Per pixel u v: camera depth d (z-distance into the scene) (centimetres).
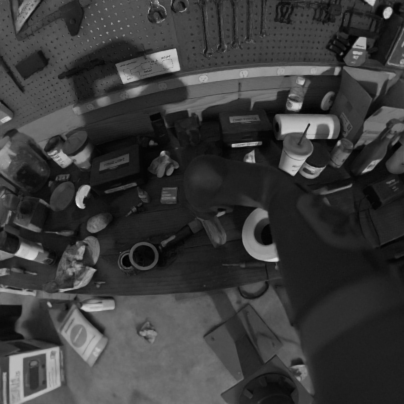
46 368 88.5
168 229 61.9
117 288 53.6
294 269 13.8
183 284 52.2
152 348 113.0
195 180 31.9
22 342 97.5
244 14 46.5
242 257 53.8
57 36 43.6
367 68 58.2
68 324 119.5
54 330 122.7
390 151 63.2
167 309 127.9
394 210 50.3
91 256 59.9
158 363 106.5
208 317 121.3
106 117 77.4
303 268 12.8
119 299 135.3
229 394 42.1
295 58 59.8
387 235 46.8
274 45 55.8
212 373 99.0
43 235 67.3
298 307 11.3
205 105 79.0
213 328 116.6
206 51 57.8
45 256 55.7
